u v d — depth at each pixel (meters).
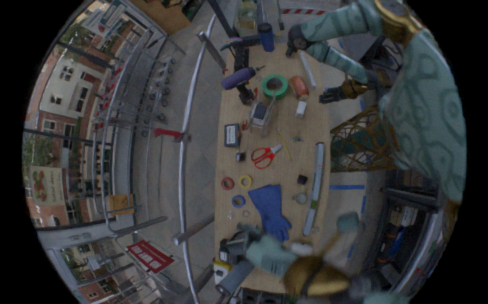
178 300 0.401
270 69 0.614
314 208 0.504
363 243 0.898
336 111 1.152
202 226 0.604
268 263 0.135
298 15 1.333
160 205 1.750
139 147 2.033
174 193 1.667
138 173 1.992
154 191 1.809
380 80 0.844
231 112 0.656
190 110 0.525
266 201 0.556
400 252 0.492
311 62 0.550
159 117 1.743
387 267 0.573
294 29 0.192
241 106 0.643
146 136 1.979
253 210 0.583
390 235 0.609
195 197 1.555
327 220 1.092
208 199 1.499
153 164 1.851
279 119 0.583
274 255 0.138
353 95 0.265
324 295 0.064
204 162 1.551
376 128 0.354
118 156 1.760
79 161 1.203
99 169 1.656
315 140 0.529
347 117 1.110
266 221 0.549
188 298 0.451
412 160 0.105
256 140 0.607
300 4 1.327
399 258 0.450
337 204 1.079
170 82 1.925
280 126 0.579
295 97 0.567
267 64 0.622
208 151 1.547
